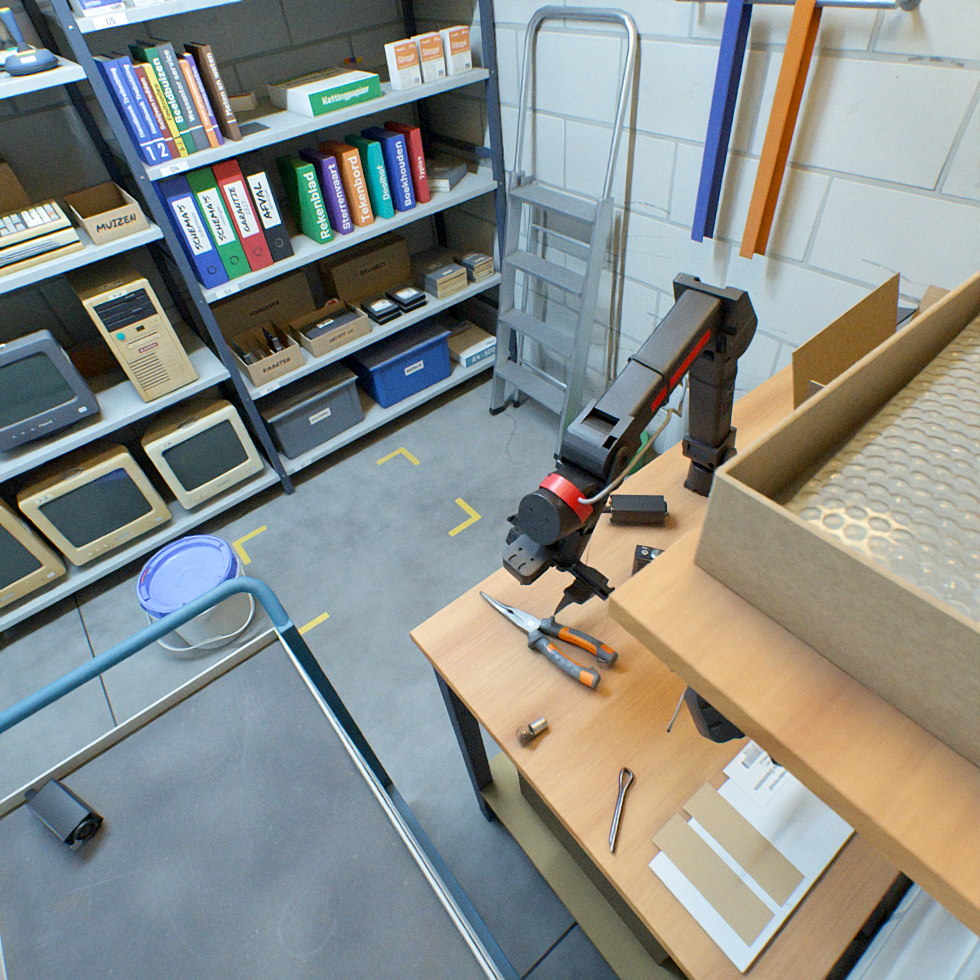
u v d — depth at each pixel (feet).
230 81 6.551
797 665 0.925
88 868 2.420
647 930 3.358
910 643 0.783
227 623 6.299
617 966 3.630
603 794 2.391
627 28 5.091
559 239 7.252
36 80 4.417
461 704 3.398
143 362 6.018
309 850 2.384
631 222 6.247
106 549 6.857
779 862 2.150
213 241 5.874
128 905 2.312
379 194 6.698
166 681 6.232
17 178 5.330
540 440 8.265
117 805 2.585
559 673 2.775
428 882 2.264
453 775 5.277
